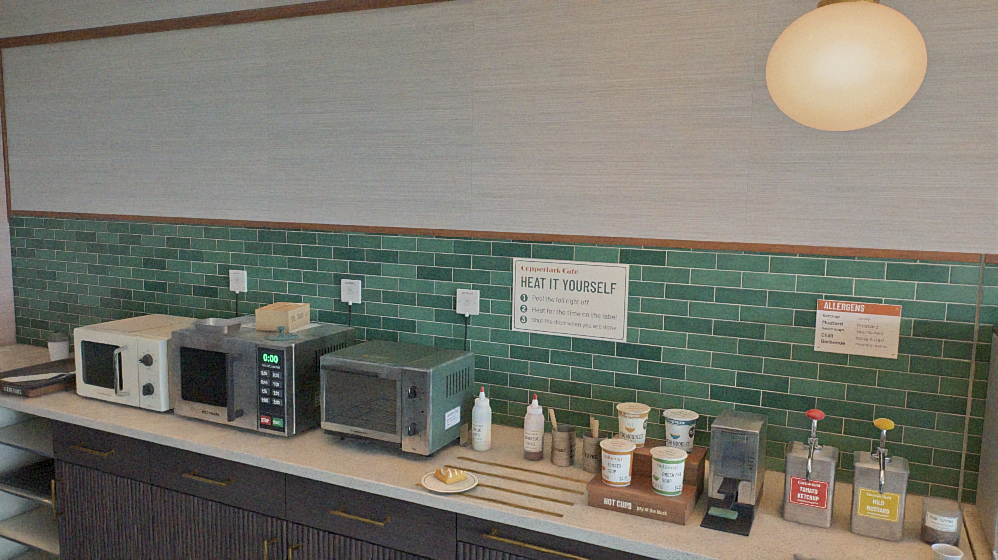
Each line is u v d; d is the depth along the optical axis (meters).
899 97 1.598
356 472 2.175
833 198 2.102
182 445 2.438
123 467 2.647
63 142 3.512
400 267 2.749
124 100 3.305
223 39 3.019
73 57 3.421
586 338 2.459
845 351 2.116
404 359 2.334
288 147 2.931
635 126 2.326
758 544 1.772
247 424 2.486
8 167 3.708
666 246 2.308
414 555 2.132
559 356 2.508
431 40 2.606
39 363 3.404
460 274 2.641
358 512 2.202
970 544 1.812
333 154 2.840
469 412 2.459
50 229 3.605
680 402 2.344
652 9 2.266
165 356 2.663
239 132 3.033
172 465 2.534
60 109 3.497
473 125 2.570
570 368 2.495
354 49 2.750
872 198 2.060
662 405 2.370
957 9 1.930
